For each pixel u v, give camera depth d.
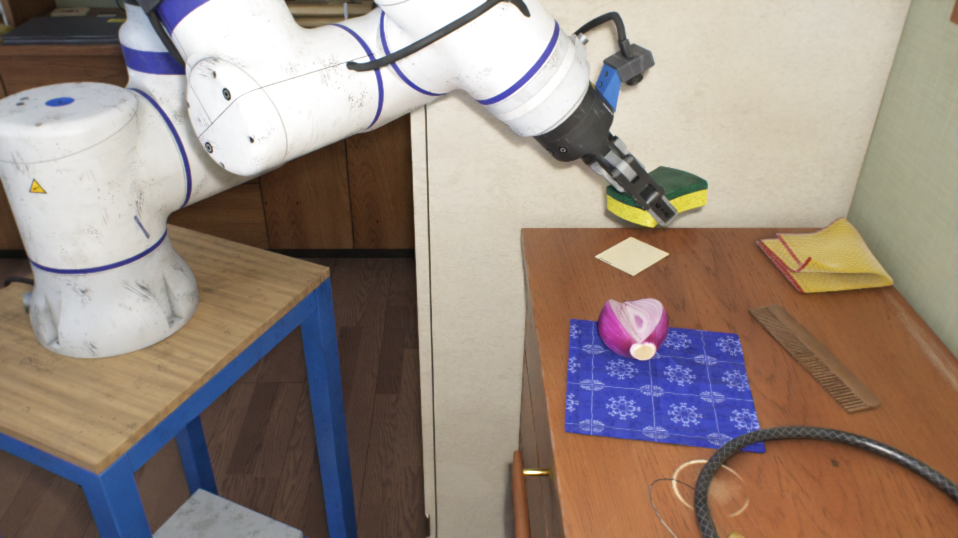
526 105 0.680
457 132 0.994
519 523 0.733
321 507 1.718
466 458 1.303
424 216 1.060
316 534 1.656
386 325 2.297
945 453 0.694
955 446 0.702
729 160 1.022
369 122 0.706
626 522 0.626
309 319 1.123
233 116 0.608
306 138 0.644
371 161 2.368
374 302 2.399
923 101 0.896
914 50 0.914
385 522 1.684
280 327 1.032
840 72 0.962
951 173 0.846
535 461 0.972
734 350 0.817
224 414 1.967
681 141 1.007
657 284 0.926
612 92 0.731
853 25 0.932
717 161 1.023
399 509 1.715
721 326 0.855
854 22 0.930
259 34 0.616
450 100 0.971
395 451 1.864
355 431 1.920
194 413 0.909
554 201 1.049
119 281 0.907
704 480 0.649
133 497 0.844
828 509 0.639
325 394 1.192
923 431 0.718
